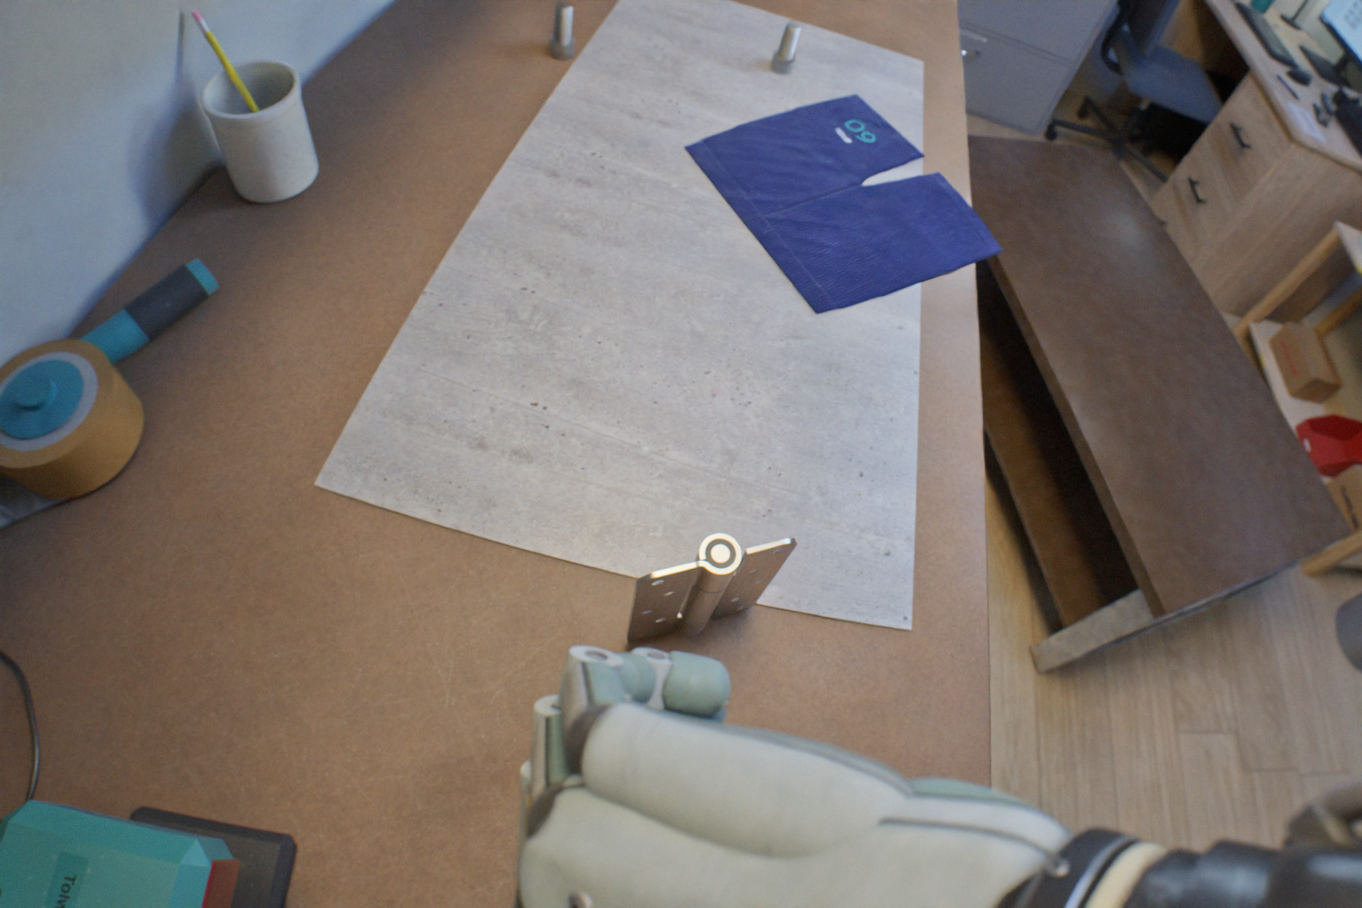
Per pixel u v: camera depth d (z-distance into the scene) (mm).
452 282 563
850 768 112
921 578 526
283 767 312
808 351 636
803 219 740
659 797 109
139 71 444
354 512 422
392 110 668
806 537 519
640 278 630
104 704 290
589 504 483
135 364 420
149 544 355
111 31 405
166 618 334
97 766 269
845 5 1104
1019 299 1477
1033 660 1404
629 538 476
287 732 325
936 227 803
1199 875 78
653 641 437
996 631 1428
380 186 603
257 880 262
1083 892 83
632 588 456
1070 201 1782
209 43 489
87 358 363
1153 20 2224
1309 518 1313
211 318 466
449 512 444
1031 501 1485
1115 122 3148
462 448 477
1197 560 1167
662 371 575
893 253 749
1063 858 90
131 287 453
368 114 654
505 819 339
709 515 507
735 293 653
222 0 514
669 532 489
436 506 443
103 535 345
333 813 308
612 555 464
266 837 277
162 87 473
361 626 379
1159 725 1371
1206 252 2249
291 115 519
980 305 1839
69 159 396
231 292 485
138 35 433
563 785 124
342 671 358
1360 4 2321
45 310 398
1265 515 1284
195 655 329
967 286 759
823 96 909
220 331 462
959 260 778
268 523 395
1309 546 1263
